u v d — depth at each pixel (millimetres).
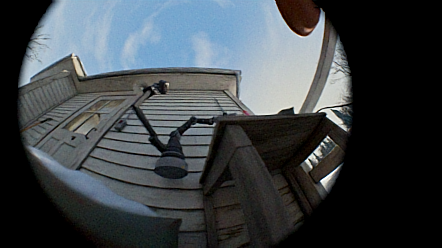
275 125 224
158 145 447
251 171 113
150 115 1045
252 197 89
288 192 287
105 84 1706
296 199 234
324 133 199
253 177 104
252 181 100
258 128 226
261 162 122
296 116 212
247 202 95
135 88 1305
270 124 221
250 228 65
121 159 546
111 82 1690
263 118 213
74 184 71
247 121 213
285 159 366
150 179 455
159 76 1656
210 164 314
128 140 700
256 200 80
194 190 417
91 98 1510
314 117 215
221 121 212
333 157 149
